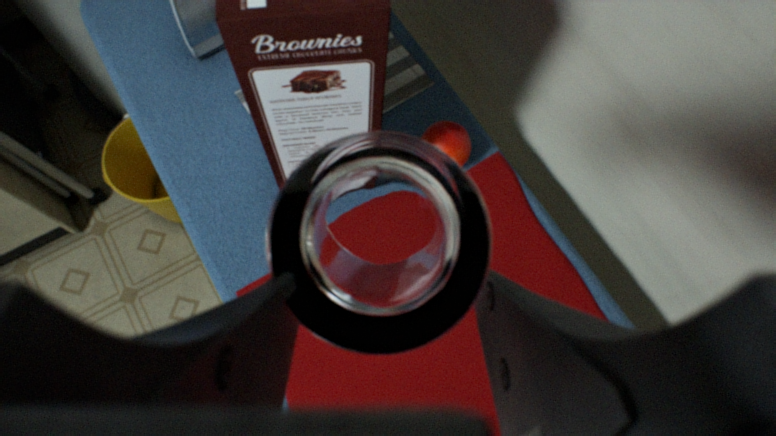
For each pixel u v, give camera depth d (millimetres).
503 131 681
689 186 443
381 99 360
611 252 598
